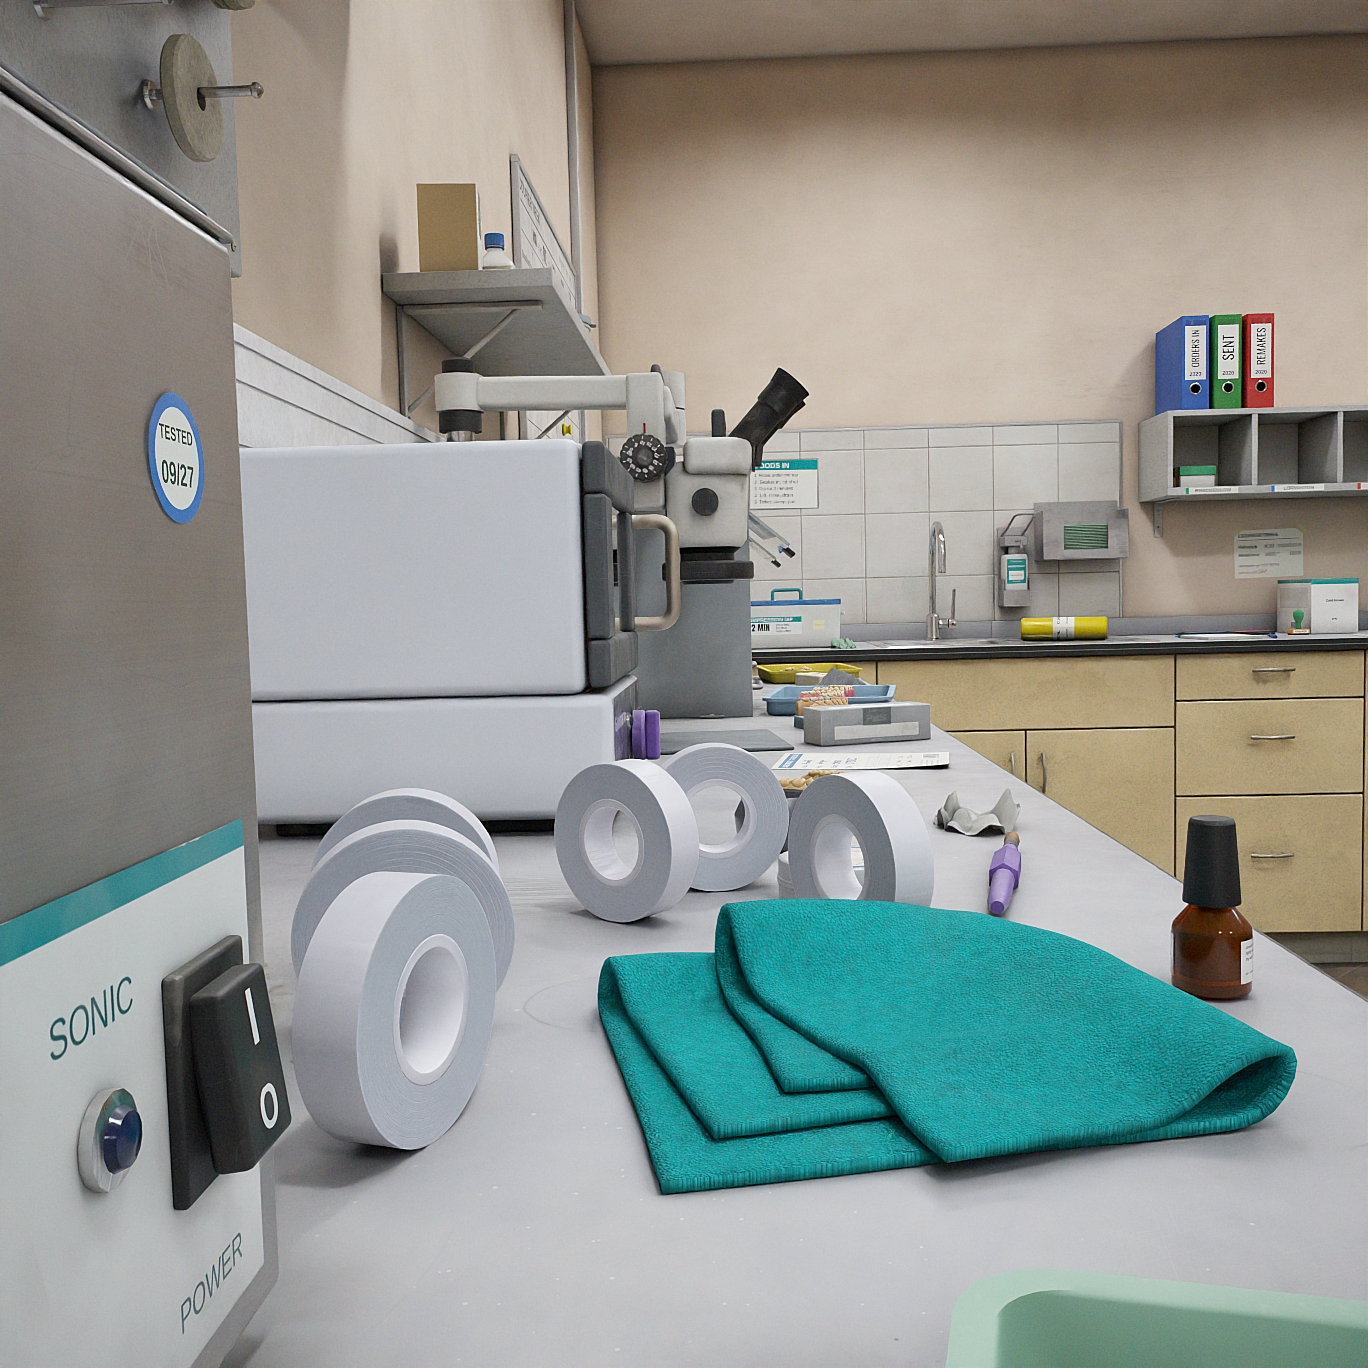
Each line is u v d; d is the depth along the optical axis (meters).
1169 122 3.965
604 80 4.024
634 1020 0.426
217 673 0.231
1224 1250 0.284
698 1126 0.348
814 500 4.080
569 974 0.507
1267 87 3.946
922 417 4.057
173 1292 0.207
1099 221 3.994
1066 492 4.049
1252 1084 0.354
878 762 1.123
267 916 0.616
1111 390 4.028
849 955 0.450
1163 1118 0.339
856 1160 0.325
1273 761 3.504
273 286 1.179
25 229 0.171
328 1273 0.284
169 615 0.212
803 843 0.544
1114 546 3.934
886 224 4.020
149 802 0.203
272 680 0.806
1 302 0.165
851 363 4.054
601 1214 0.308
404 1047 0.364
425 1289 0.276
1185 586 4.061
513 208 2.481
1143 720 3.511
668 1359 0.248
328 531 0.798
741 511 1.265
